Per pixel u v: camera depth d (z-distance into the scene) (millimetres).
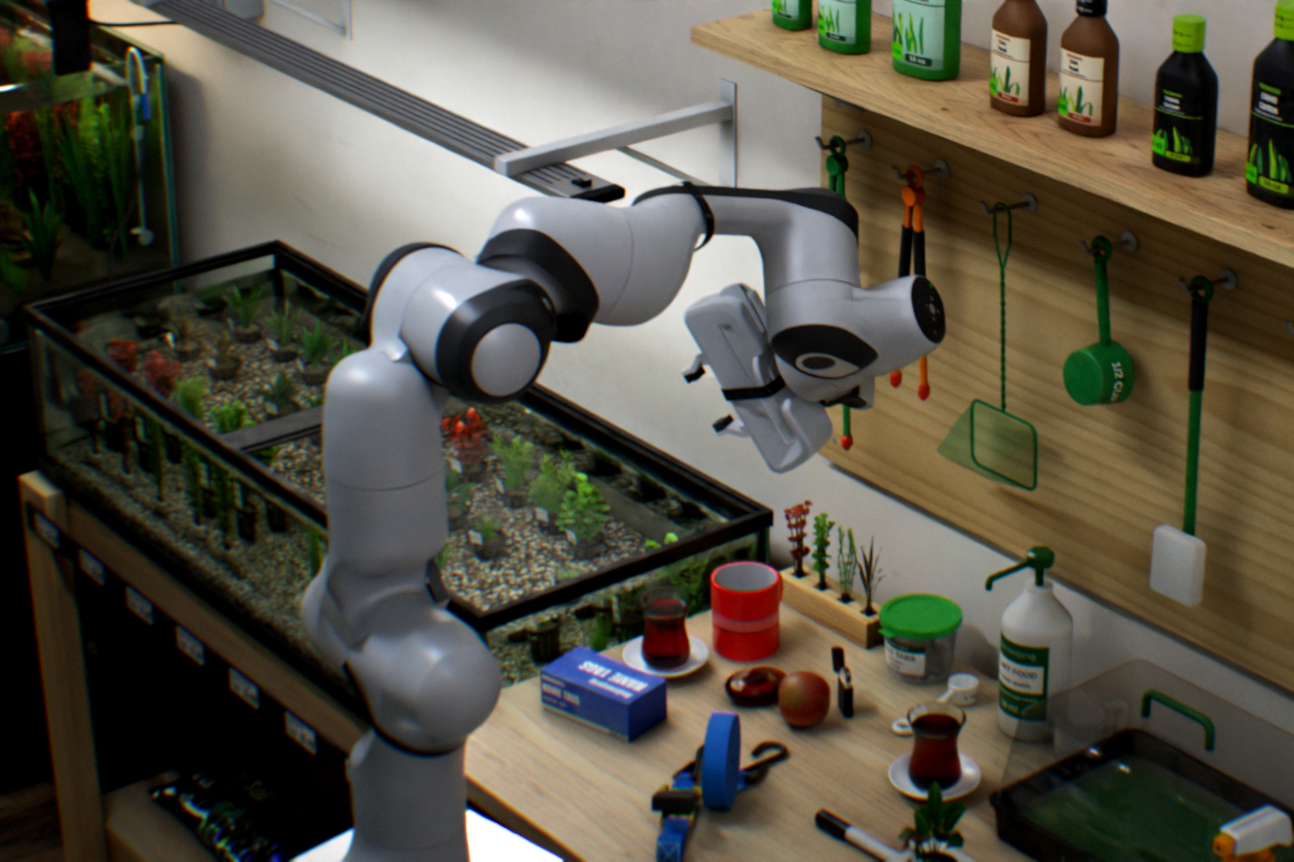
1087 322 3094
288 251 4342
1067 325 3119
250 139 4479
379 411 2518
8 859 4436
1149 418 3053
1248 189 2716
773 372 2948
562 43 3761
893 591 3478
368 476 2531
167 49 4637
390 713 2581
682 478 3667
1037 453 3201
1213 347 2959
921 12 3009
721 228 2779
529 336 2515
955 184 3209
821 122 3364
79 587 4648
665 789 3043
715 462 3702
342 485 2544
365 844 2681
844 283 2795
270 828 4242
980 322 3226
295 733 3613
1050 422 3173
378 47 4120
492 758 3131
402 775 2632
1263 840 2641
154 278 4217
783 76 3096
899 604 3346
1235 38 2867
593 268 2594
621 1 3641
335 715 3614
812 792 3085
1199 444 3005
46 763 4685
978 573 3349
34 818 4556
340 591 2614
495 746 3156
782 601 3495
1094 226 3055
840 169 3278
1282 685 2986
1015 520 3254
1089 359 3011
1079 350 3023
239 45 3766
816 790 3089
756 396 2947
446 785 2661
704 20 3519
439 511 2584
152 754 4475
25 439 4507
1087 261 3074
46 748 4611
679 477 3672
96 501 4030
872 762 3148
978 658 3383
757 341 2937
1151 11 2947
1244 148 2849
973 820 3039
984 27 3142
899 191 3284
